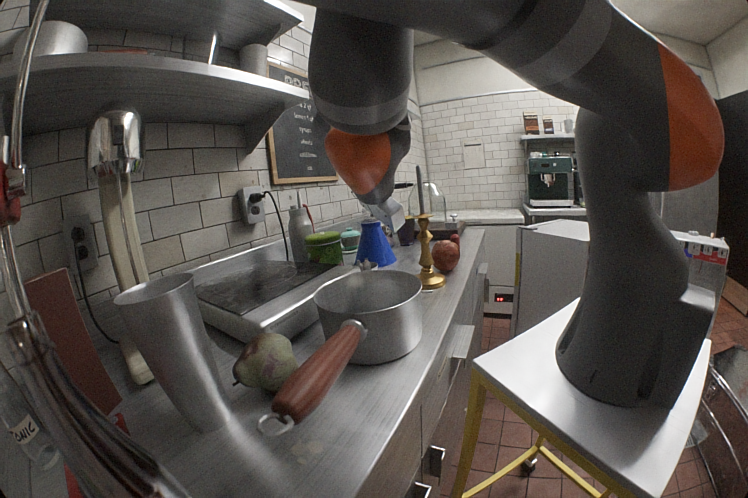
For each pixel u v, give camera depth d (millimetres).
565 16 98
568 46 118
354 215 1325
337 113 279
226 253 692
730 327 567
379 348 308
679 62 78
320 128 1040
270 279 529
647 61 94
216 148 640
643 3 599
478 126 2140
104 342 337
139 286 201
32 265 197
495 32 128
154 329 160
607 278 245
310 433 210
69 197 282
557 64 138
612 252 237
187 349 185
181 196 556
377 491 186
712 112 72
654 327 180
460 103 2154
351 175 441
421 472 341
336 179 1156
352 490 146
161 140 483
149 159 462
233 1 396
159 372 167
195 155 581
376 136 414
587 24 97
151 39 371
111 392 193
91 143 210
